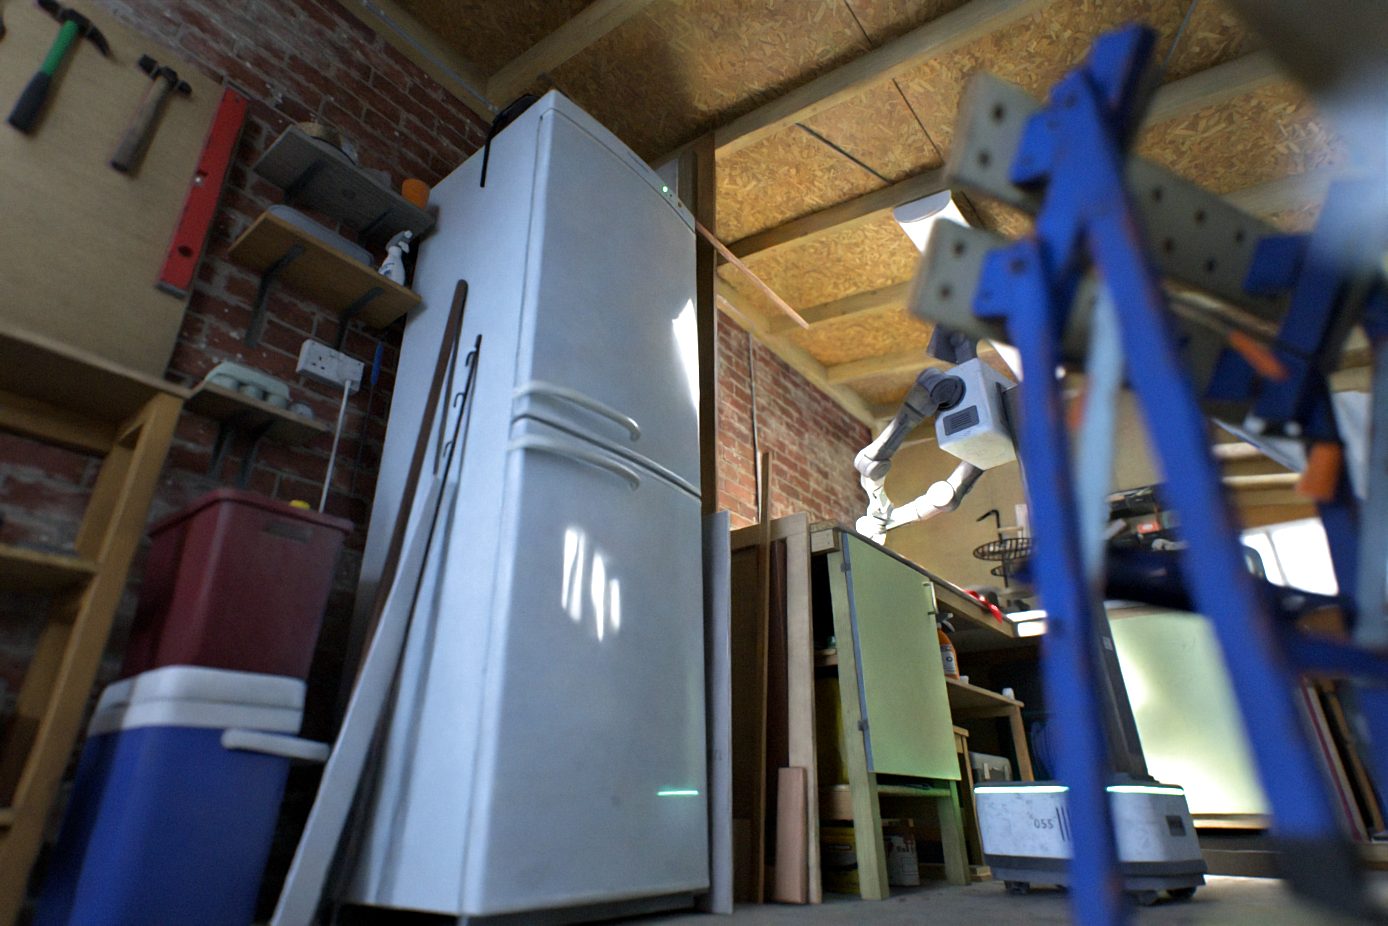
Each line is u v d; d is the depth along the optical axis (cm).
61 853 121.2
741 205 311.4
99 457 148.6
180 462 159.2
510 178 191.2
